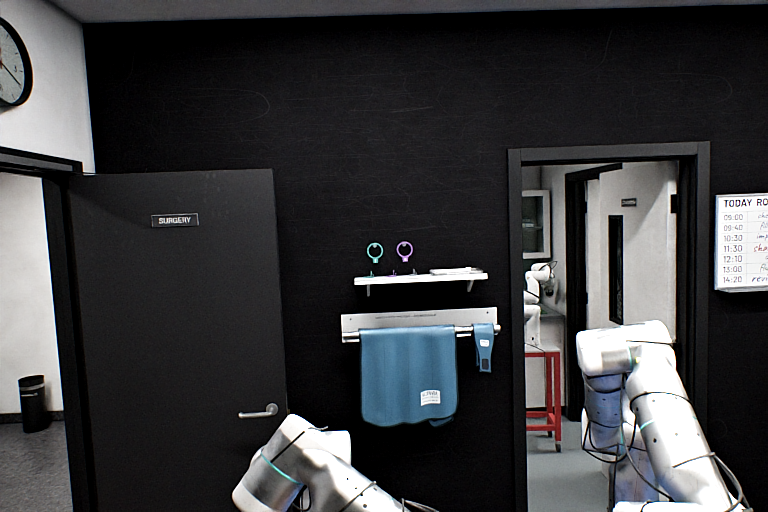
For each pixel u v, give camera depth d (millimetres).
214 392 2284
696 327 2567
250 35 2385
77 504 2337
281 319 2292
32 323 4996
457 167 2471
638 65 2464
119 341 2236
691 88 2482
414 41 2415
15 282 4958
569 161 2514
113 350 2238
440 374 2425
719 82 2485
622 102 2475
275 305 2273
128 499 2294
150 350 2249
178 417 2281
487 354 2428
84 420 2307
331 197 2460
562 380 4622
